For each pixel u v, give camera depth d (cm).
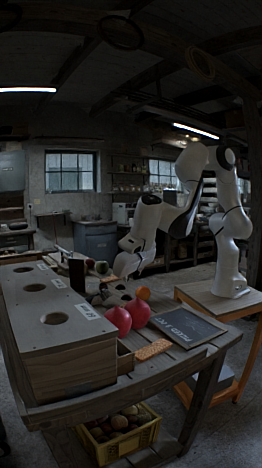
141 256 86.0
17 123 277.2
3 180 287.0
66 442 45.2
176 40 116.2
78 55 154.7
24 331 46.0
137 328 73.9
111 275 129.3
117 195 397.4
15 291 67.7
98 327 48.5
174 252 445.9
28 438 96.9
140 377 48.0
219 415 109.1
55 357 42.0
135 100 216.8
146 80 212.0
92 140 341.6
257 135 178.0
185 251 423.2
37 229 346.0
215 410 114.3
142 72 213.8
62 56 172.6
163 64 182.8
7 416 111.6
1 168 282.0
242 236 95.6
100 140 346.1
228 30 99.6
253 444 76.6
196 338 66.6
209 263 445.9
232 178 94.8
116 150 380.4
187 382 125.4
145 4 77.3
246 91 162.4
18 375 51.8
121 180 395.5
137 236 80.6
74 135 342.1
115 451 73.8
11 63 166.0
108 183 385.6
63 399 44.6
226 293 106.3
